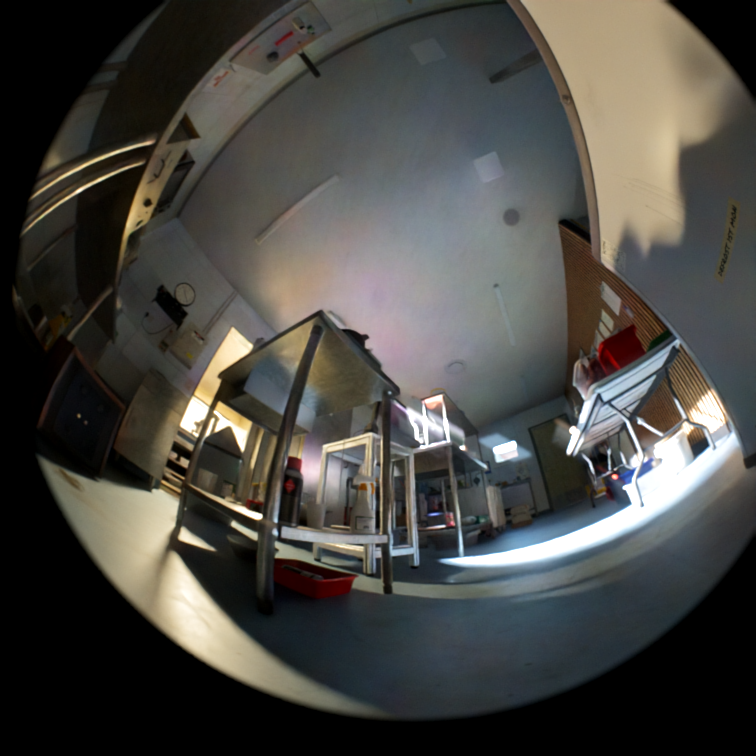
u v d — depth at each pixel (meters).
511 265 2.512
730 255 0.105
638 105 0.144
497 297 2.727
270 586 0.177
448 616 0.215
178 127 0.352
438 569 0.705
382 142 1.657
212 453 1.134
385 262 2.435
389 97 1.385
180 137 0.374
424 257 2.421
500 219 2.163
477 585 0.405
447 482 4.598
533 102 1.356
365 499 0.632
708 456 0.351
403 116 1.511
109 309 0.592
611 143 0.274
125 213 0.346
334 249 2.296
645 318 1.204
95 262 0.384
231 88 0.705
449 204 2.063
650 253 0.323
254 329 2.618
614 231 0.429
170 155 0.388
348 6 0.474
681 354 0.830
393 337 3.142
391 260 2.424
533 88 1.256
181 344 1.493
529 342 3.373
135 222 0.461
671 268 0.269
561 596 0.171
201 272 2.016
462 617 0.202
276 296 2.609
